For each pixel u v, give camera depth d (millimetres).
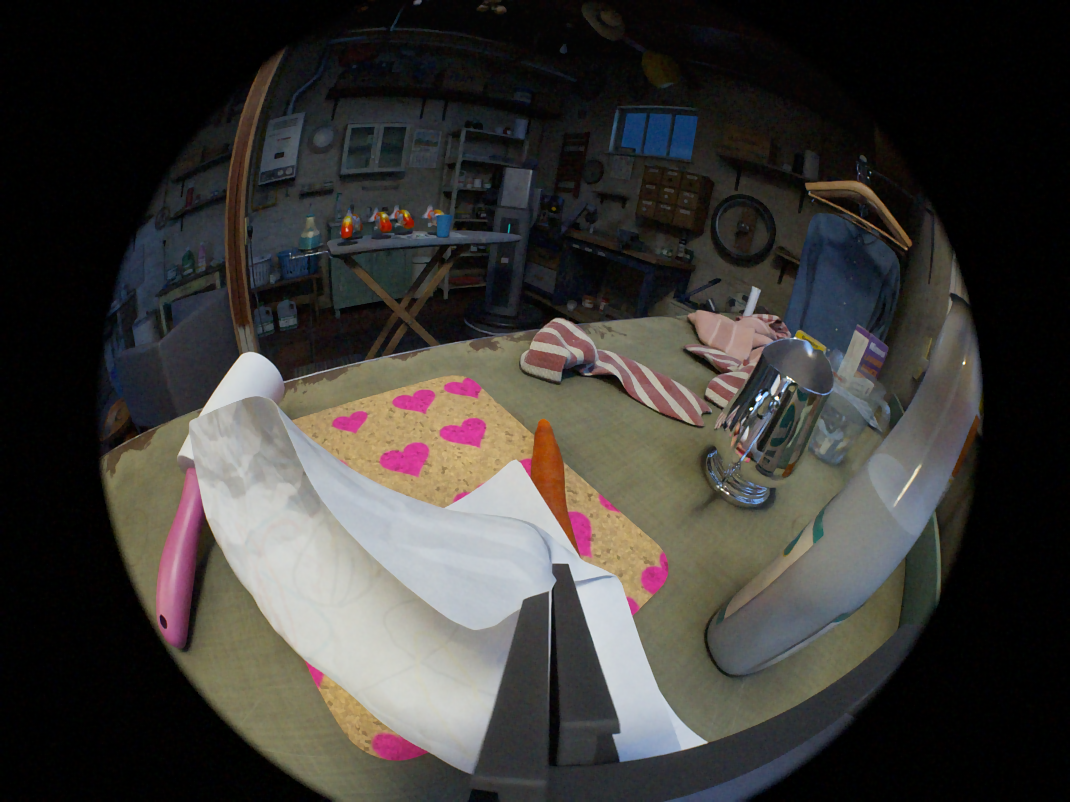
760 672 113
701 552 189
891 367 669
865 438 373
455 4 874
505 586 55
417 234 1337
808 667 106
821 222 820
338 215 2222
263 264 2006
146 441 142
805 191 1324
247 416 109
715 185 1858
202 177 1042
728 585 167
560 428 277
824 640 119
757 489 222
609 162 2499
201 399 937
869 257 695
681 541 196
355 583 111
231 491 114
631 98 1994
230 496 114
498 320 2206
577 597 54
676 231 2278
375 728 78
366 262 2445
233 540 109
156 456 139
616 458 256
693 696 108
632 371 367
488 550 67
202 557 107
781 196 1492
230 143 1054
